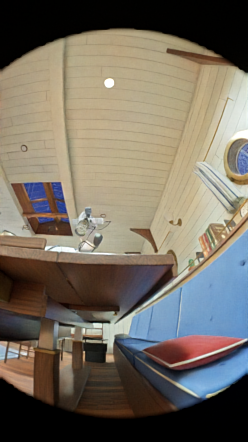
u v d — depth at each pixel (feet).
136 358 1.905
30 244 1.057
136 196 6.647
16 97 3.040
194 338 1.132
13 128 3.831
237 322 1.125
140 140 4.681
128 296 1.828
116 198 6.701
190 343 1.030
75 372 3.715
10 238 1.062
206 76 2.572
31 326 3.016
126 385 2.122
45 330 2.314
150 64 2.726
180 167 4.959
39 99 3.287
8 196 5.874
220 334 1.290
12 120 3.603
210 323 1.581
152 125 4.258
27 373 2.809
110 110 3.858
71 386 2.448
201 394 0.422
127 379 2.094
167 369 0.988
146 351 1.486
